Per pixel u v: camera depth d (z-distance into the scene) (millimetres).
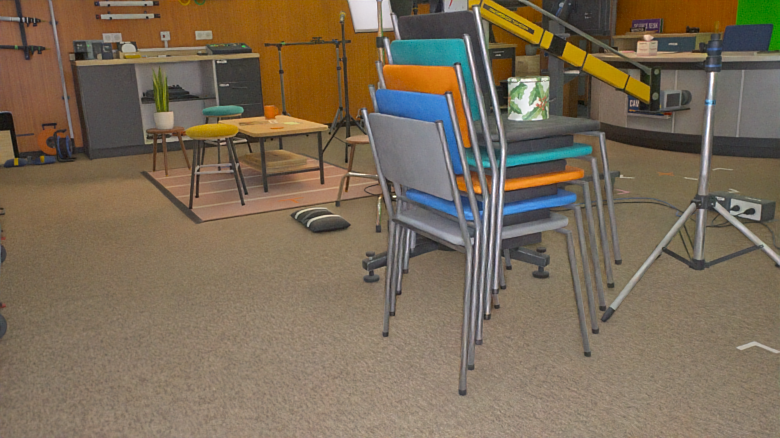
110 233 4014
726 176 4831
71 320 2759
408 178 2162
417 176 2102
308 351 2394
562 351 2318
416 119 2070
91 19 6931
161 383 2214
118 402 2110
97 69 6500
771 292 2754
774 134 5298
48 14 6756
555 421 1909
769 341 2338
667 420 1895
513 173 2093
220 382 2203
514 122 2229
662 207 4087
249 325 2634
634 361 2232
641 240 3478
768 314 2551
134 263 3443
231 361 2344
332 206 4441
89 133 6578
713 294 2755
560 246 3434
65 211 4599
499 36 9152
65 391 2193
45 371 2334
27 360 2423
